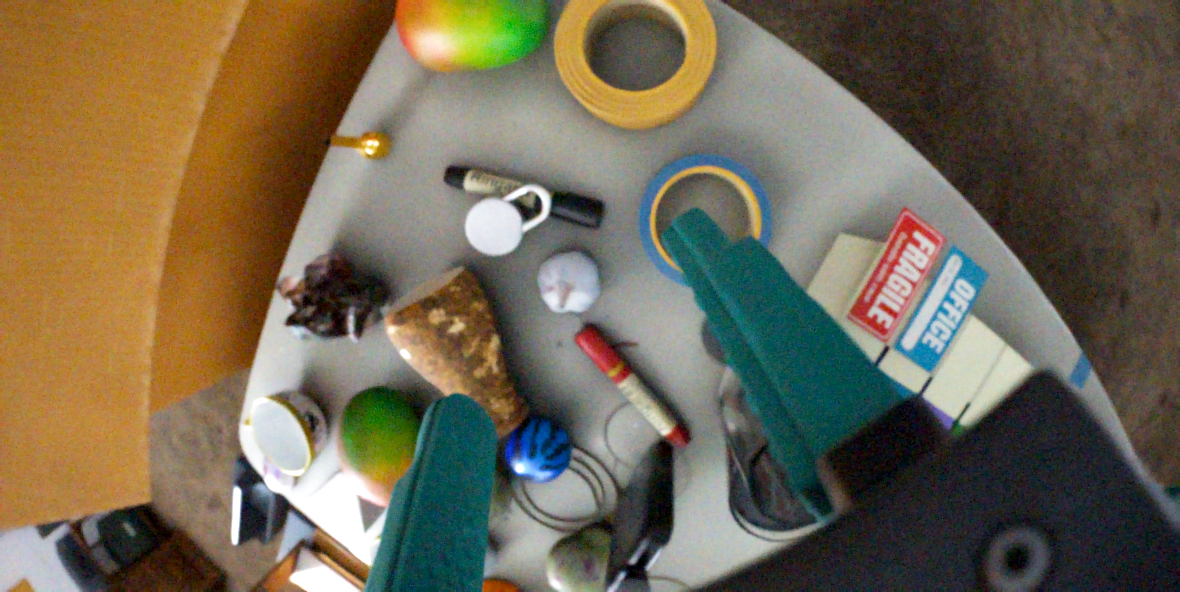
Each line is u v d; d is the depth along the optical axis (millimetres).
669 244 93
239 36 276
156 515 1958
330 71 405
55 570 1241
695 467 409
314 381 464
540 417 395
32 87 104
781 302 59
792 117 328
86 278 193
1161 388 839
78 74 128
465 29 282
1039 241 900
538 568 471
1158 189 723
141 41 152
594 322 393
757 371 54
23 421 169
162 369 393
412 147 384
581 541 406
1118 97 708
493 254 366
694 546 430
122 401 259
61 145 139
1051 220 879
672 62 334
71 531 1354
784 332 54
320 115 435
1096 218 833
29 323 159
